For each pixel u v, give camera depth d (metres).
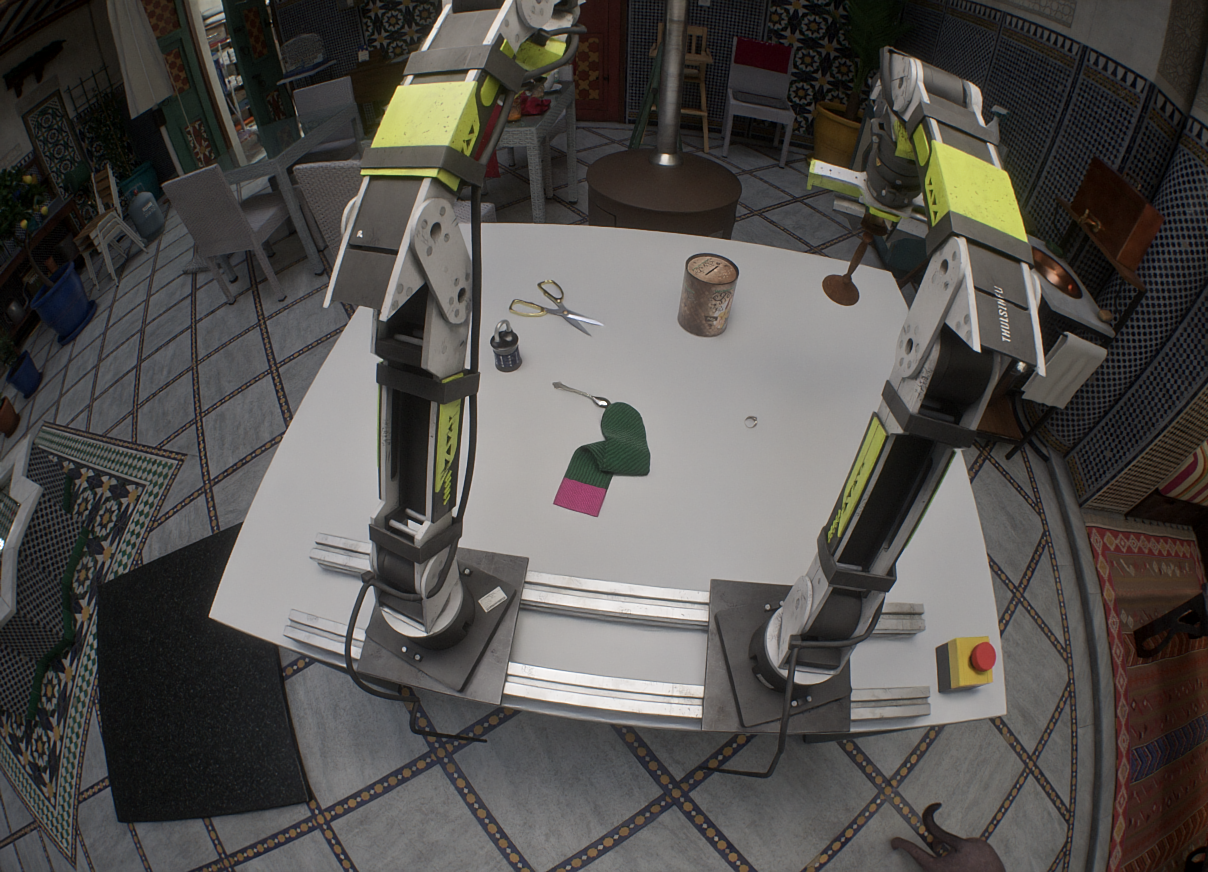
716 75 2.972
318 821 1.000
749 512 0.694
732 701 0.509
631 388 0.820
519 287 0.973
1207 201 0.485
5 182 1.115
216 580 1.359
